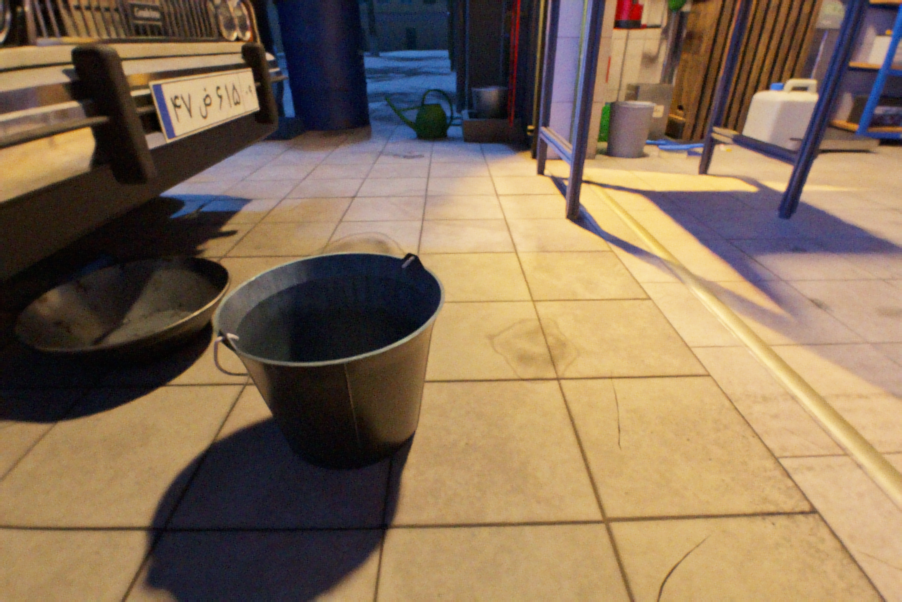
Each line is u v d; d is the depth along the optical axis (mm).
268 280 726
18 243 670
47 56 730
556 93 2277
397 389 615
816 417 765
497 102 2898
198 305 1065
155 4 1016
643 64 2844
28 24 690
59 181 684
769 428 745
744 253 1364
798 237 1477
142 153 796
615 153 2495
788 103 2412
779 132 2490
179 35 1134
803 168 1535
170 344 875
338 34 3065
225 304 638
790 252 1370
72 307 968
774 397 810
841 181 2083
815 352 927
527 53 2783
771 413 775
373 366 555
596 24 1316
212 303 896
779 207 1641
